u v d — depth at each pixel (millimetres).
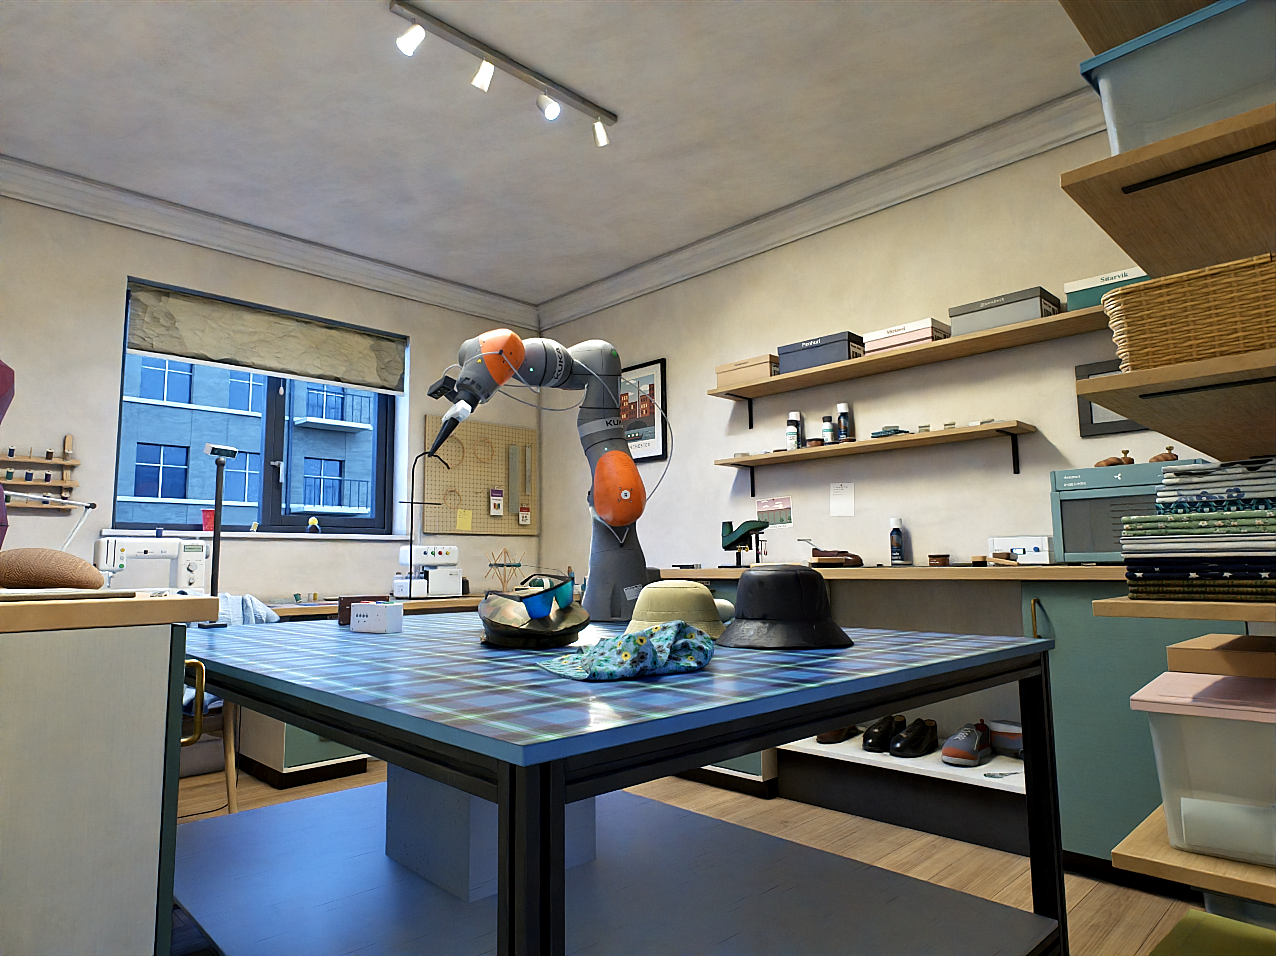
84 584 1457
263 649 1562
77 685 991
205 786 3338
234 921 1526
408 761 863
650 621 1659
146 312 3580
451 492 4581
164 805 1048
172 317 3654
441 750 813
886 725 2966
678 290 4307
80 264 3402
